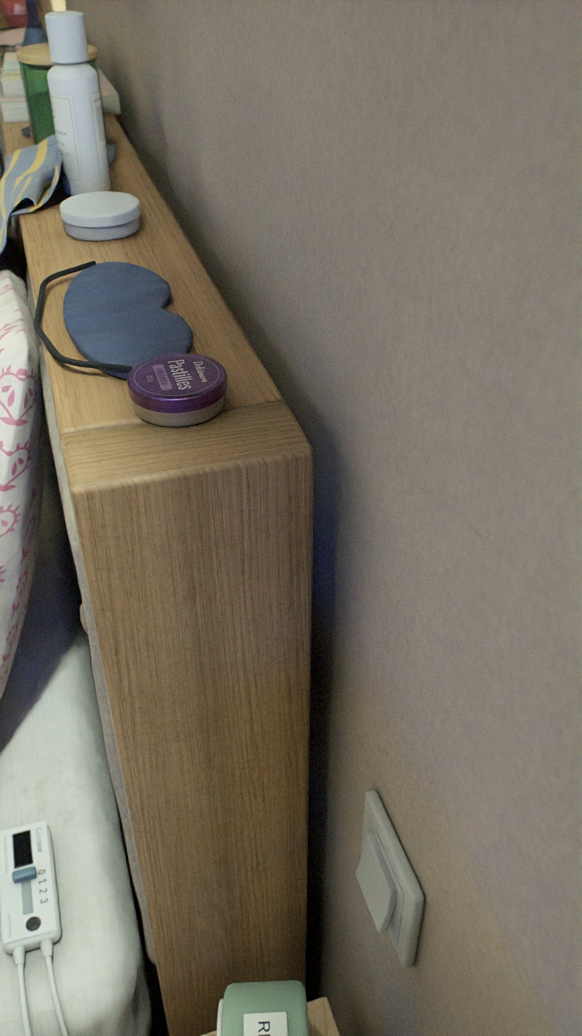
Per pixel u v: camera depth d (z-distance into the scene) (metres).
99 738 1.122
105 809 1.030
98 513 0.482
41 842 0.952
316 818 0.805
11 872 0.924
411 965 0.579
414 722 0.498
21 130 1.026
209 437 0.509
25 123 1.071
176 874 0.699
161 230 0.779
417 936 0.558
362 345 0.471
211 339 0.609
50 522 1.446
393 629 0.504
